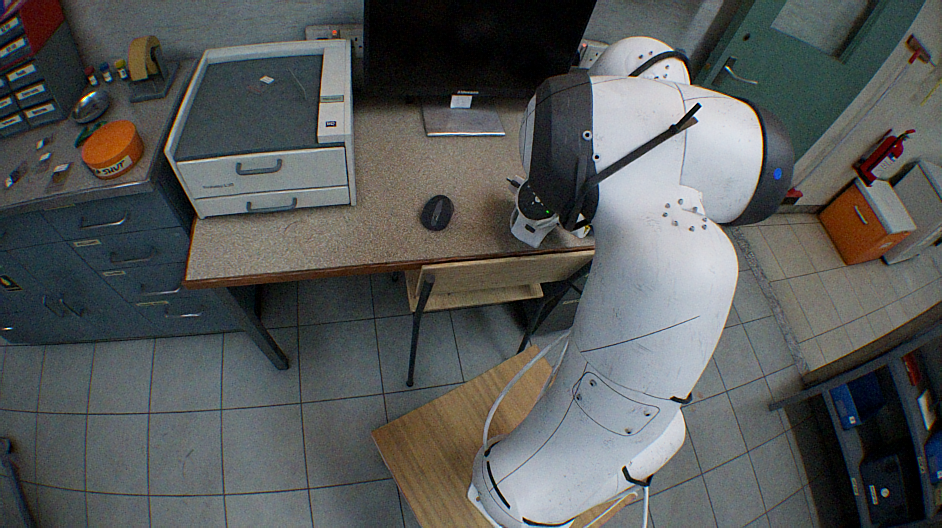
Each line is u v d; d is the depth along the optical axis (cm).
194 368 129.1
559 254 86.9
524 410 76.4
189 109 69.5
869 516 105.4
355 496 120.0
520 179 83.1
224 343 136.6
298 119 72.8
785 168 24.1
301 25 88.2
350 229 85.0
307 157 71.7
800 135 151.5
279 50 81.1
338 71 79.6
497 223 93.1
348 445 128.3
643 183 25.2
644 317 23.3
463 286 94.2
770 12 92.3
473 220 92.3
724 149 23.9
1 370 101.1
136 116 72.1
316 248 81.1
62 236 69.9
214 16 78.4
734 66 110.7
